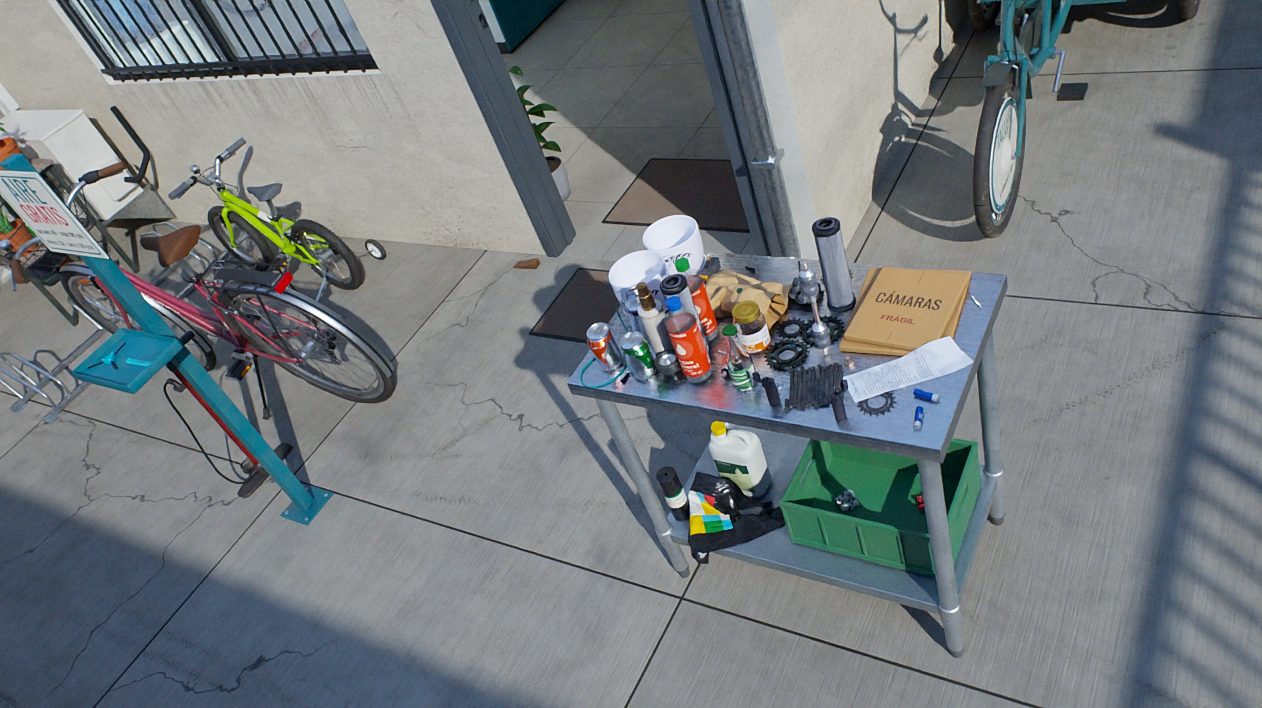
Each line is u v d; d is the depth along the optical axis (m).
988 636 2.341
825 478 2.544
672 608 2.676
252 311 4.611
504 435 3.412
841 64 3.297
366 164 4.324
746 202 3.373
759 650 2.502
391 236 4.661
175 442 4.013
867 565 2.331
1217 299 2.870
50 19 4.707
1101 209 3.304
